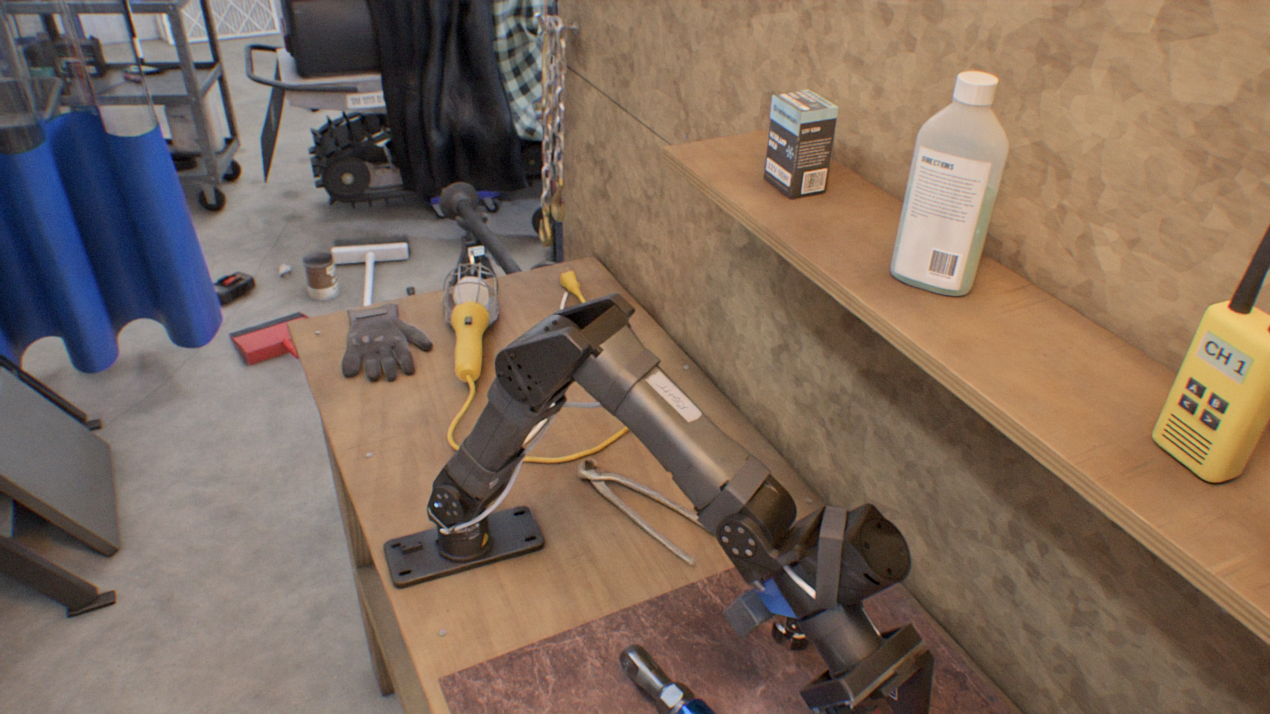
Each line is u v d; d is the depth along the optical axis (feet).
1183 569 1.986
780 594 2.977
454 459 3.476
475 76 11.232
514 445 3.324
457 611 3.641
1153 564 2.717
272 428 9.067
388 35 11.039
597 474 4.211
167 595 7.396
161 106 15.655
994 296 2.791
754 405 4.596
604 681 3.401
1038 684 3.270
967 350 2.556
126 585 7.465
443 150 11.407
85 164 9.026
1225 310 2.034
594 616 3.641
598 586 3.763
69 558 7.673
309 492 8.373
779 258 4.085
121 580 7.504
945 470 3.438
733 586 3.778
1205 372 2.081
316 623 7.220
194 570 7.609
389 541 3.880
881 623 3.649
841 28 3.366
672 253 4.995
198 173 12.471
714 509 2.815
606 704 3.324
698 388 4.845
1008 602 3.306
